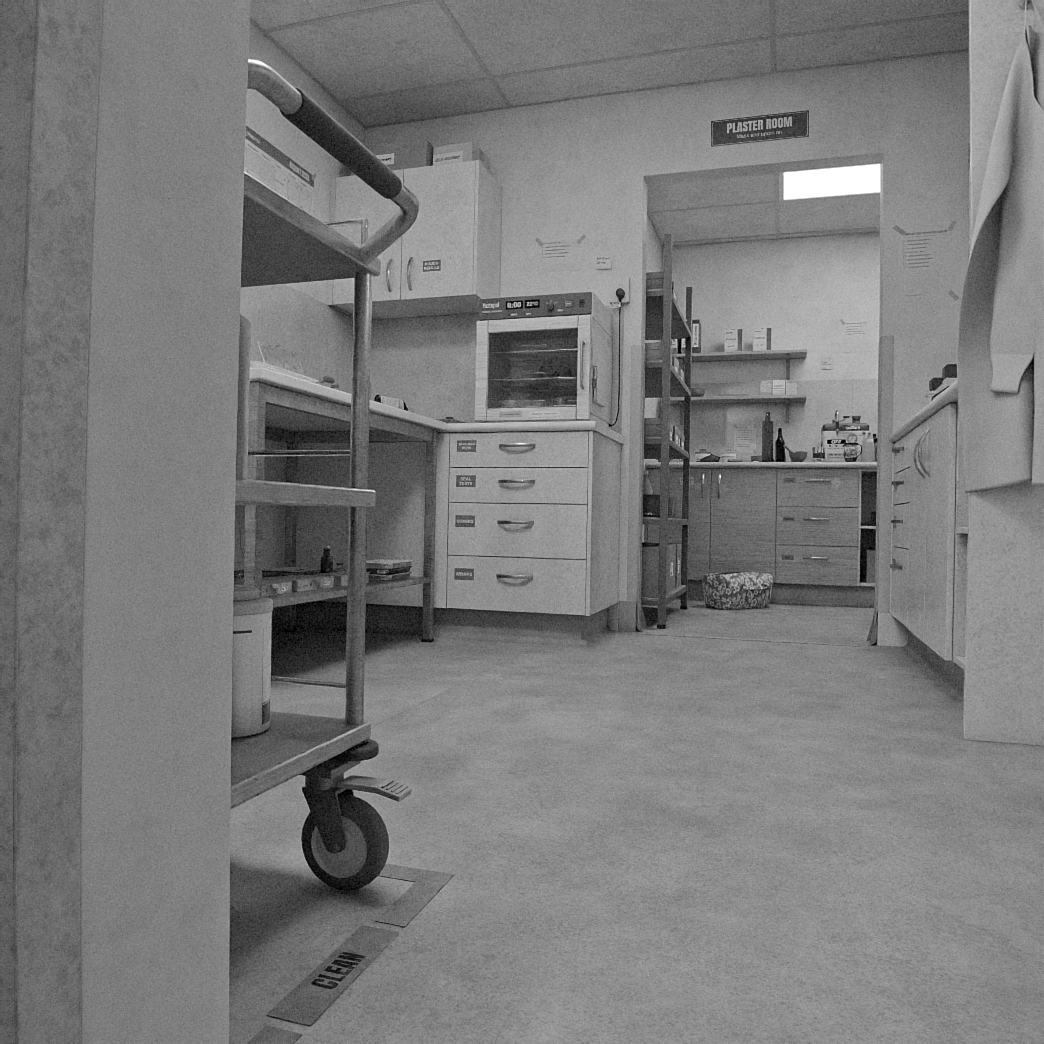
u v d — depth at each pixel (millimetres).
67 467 424
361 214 3854
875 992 871
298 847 1238
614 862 1209
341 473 3567
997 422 1899
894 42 3340
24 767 401
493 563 3353
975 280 1924
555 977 896
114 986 477
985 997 860
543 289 3925
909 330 3439
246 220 937
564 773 1636
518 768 1663
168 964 521
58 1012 420
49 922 415
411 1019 813
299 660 2849
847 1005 847
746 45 3403
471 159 3757
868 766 1710
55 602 419
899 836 1321
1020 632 1900
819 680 2660
